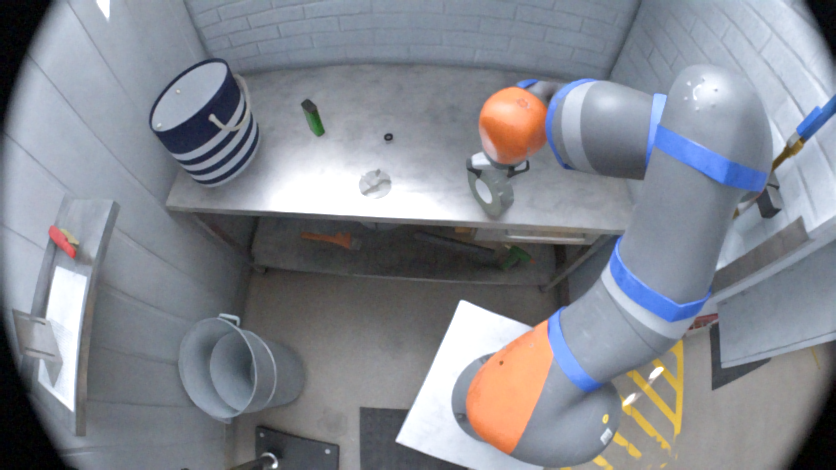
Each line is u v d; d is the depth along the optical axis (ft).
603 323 0.995
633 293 0.918
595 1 2.923
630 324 0.918
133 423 2.153
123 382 2.214
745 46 1.320
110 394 1.930
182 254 3.802
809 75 0.778
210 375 3.850
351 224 5.739
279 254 5.474
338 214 3.182
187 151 2.678
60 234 1.353
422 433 2.249
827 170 0.770
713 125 0.614
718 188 0.647
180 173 3.419
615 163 1.227
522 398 1.107
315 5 3.281
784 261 1.301
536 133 1.715
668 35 2.363
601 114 1.158
